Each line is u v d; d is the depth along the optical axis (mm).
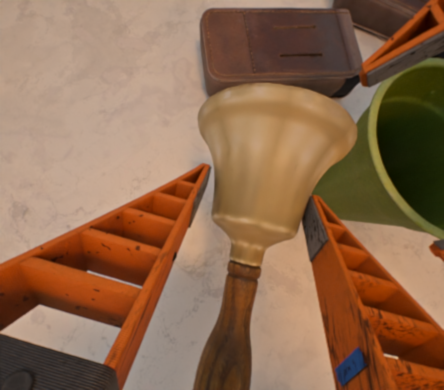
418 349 65
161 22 247
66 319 186
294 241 220
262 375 196
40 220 197
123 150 217
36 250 52
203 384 92
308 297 212
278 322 205
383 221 157
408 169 200
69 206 202
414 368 50
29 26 229
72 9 238
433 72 141
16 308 54
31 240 194
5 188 199
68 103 219
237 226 97
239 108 90
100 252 63
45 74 222
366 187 139
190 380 189
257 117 88
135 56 236
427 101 162
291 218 96
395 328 62
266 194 92
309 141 90
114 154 215
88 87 224
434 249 73
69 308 58
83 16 238
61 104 218
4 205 196
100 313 56
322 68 212
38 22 231
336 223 98
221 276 207
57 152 210
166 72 237
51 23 232
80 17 237
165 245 63
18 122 210
